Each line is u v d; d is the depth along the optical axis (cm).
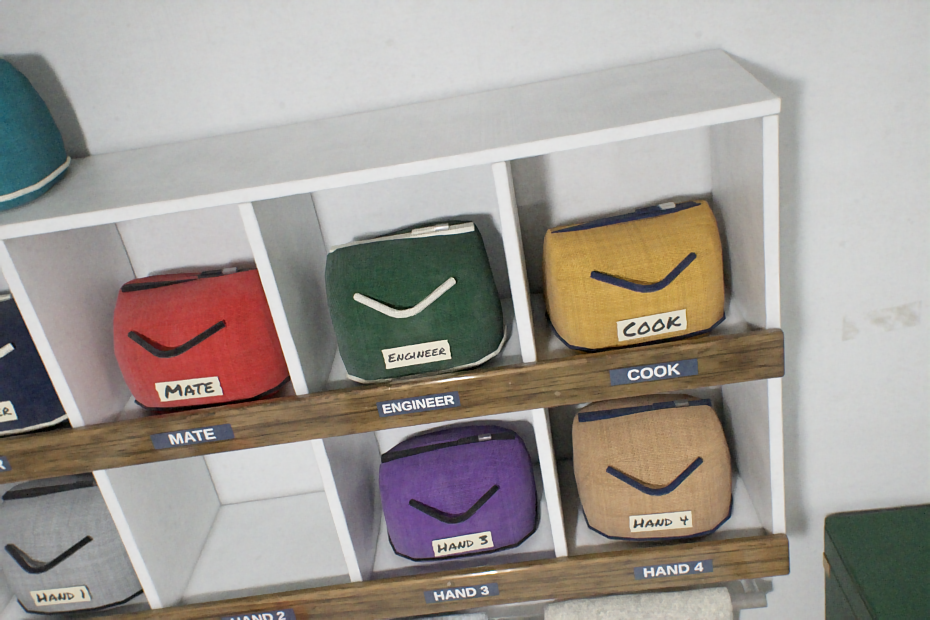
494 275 98.1
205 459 110.3
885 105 89.0
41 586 97.6
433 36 86.8
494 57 87.6
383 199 94.4
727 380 79.1
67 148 92.8
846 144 90.8
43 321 80.2
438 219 95.3
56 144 83.7
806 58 87.1
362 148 78.0
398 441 108.5
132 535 90.3
